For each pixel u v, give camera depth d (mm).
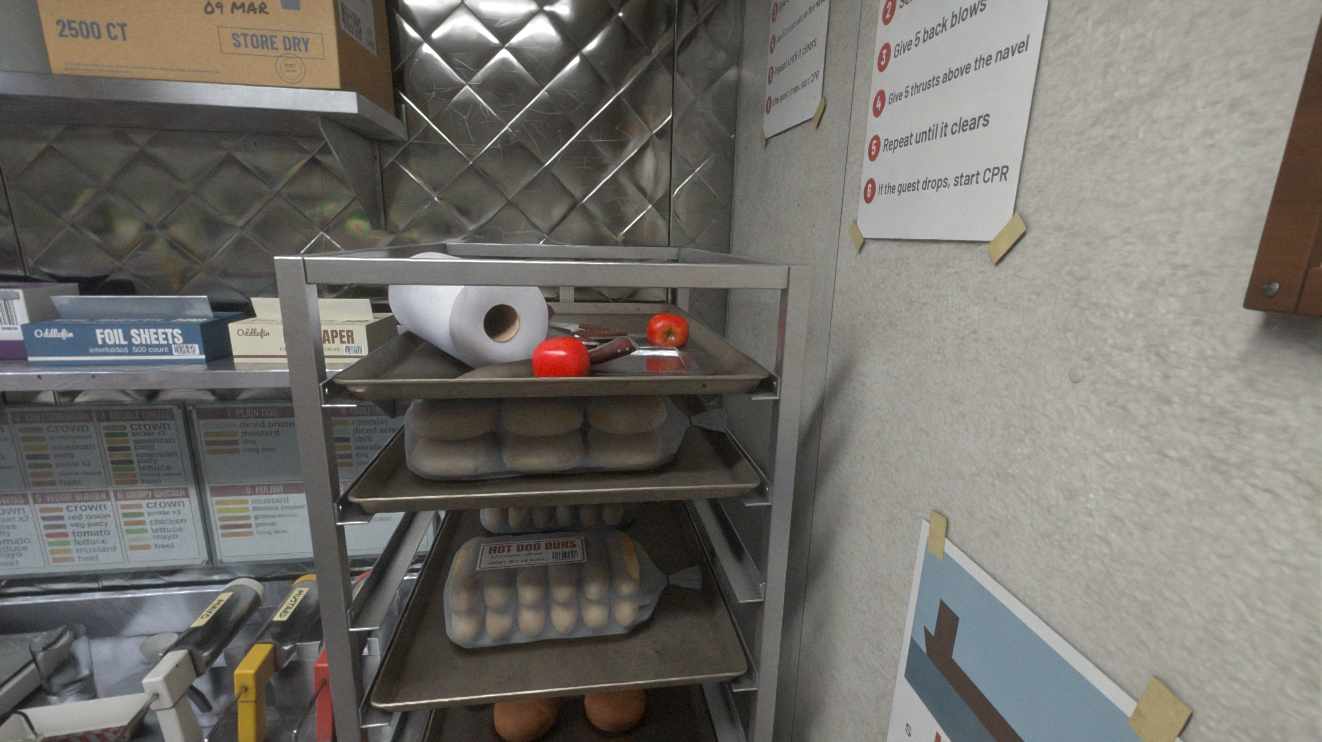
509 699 702
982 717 505
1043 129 435
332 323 999
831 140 786
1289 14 288
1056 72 423
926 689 584
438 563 978
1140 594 366
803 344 633
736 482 726
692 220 1262
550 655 784
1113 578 384
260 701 990
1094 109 393
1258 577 303
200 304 1008
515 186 1193
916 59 587
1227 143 315
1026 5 447
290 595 1140
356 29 915
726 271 603
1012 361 469
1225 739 320
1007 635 474
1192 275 333
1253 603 305
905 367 618
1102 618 392
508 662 769
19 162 1060
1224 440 318
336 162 1134
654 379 620
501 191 1192
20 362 950
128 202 1100
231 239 1140
